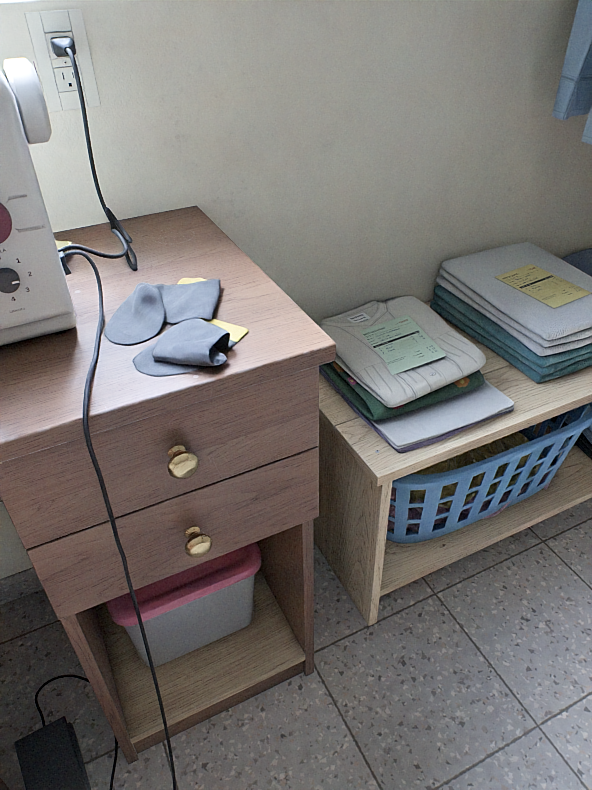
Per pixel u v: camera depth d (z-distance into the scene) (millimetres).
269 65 924
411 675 1144
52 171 871
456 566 1334
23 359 646
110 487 649
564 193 1361
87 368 631
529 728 1066
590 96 1113
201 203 996
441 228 1257
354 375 1045
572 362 1114
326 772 1017
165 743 1058
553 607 1251
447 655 1174
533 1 1063
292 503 804
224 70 899
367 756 1035
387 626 1224
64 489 623
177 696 1042
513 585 1294
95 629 1009
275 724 1079
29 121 567
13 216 574
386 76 1018
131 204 947
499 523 1299
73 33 787
